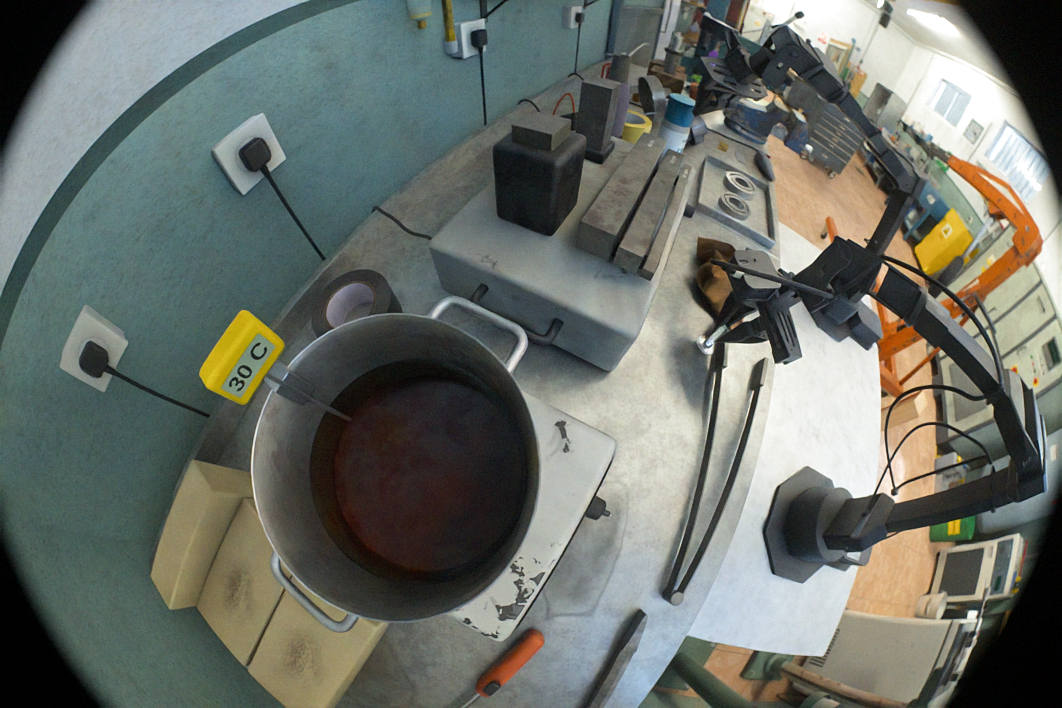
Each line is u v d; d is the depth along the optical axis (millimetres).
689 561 302
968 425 697
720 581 341
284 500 171
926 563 621
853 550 220
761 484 404
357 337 214
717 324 389
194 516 204
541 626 274
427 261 494
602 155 426
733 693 429
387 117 475
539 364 417
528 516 154
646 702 611
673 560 305
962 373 875
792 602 301
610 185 333
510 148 282
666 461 360
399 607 138
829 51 1972
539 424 318
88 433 146
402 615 127
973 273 780
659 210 334
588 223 302
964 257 476
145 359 244
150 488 265
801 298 267
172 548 178
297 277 488
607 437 314
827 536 275
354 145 451
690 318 451
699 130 628
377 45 348
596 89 342
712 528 305
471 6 429
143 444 253
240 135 240
